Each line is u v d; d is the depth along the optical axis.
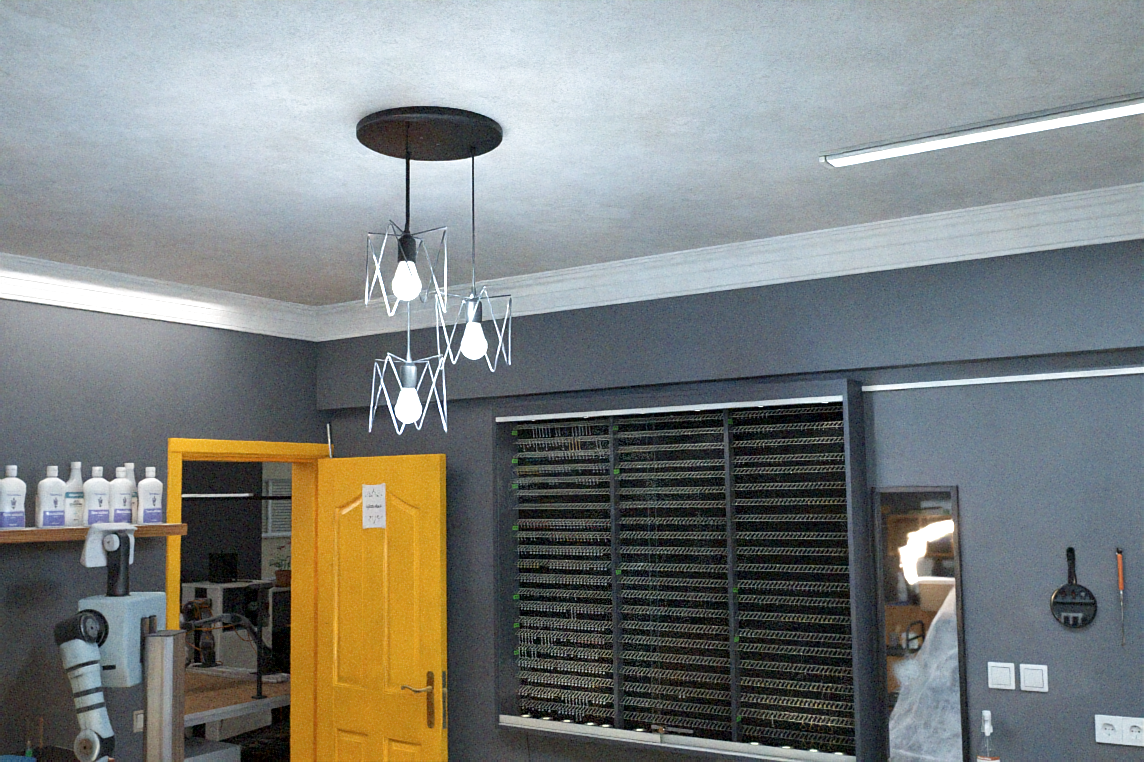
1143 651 3.254
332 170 2.928
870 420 3.781
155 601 3.511
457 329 4.726
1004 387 3.540
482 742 4.600
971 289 3.530
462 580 4.726
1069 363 3.435
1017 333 3.440
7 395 3.926
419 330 4.848
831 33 2.090
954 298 3.558
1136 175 3.082
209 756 5.851
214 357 4.705
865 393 3.798
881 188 3.192
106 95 2.343
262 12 1.956
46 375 4.057
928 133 2.677
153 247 3.790
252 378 4.869
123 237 3.635
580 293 4.340
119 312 4.318
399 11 1.965
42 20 1.964
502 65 2.226
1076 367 3.422
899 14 2.007
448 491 4.808
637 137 2.698
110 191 3.083
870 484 3.763
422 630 4.665
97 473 3.990
